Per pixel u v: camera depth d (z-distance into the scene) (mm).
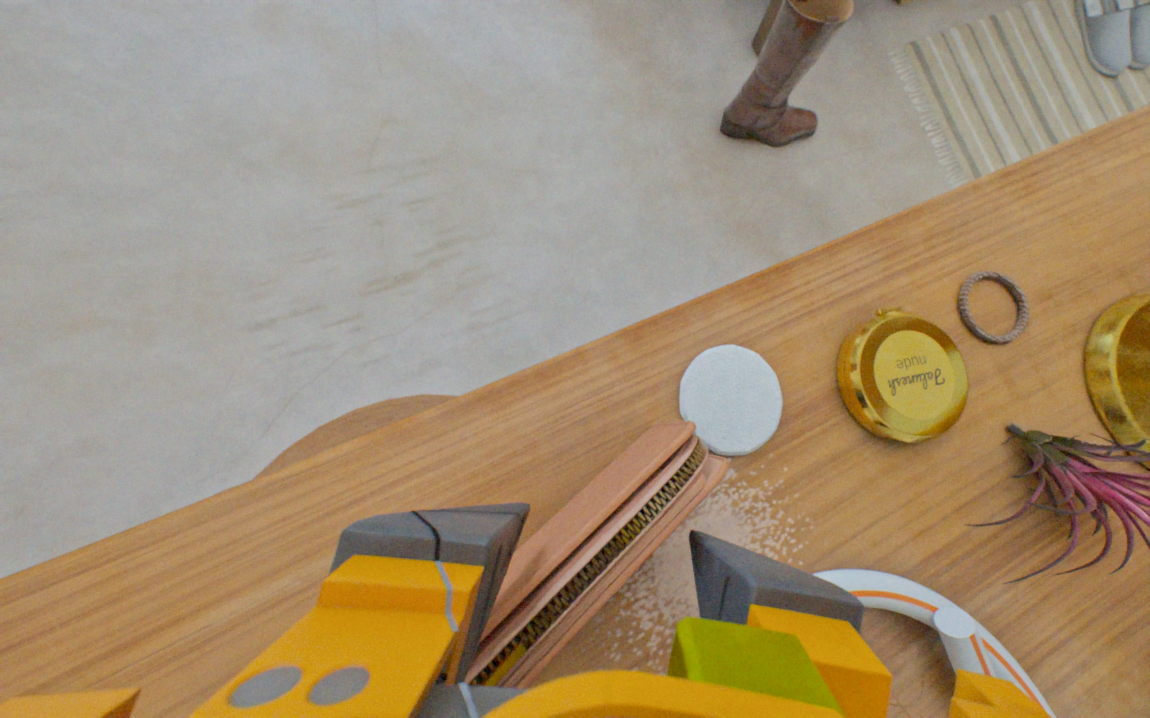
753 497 220
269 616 172
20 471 759
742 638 73
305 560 176
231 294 848
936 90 1334
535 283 973
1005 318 275
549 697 55
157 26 907
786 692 64
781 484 225
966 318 265
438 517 100
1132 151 321
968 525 242
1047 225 295
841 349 243
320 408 843
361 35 986
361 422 459
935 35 1371
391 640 70
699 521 211
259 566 174
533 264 980
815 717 60
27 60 858
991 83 1384
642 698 55
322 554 178
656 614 200
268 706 59
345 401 854
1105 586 255
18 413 770
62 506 760
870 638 221
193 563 170
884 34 1333
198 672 166
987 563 242
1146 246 309
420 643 71
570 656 190
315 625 71
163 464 788
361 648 68
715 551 122
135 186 851
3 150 828
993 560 244
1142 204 314
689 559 207
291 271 874
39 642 162
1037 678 237
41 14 875
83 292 810
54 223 821
